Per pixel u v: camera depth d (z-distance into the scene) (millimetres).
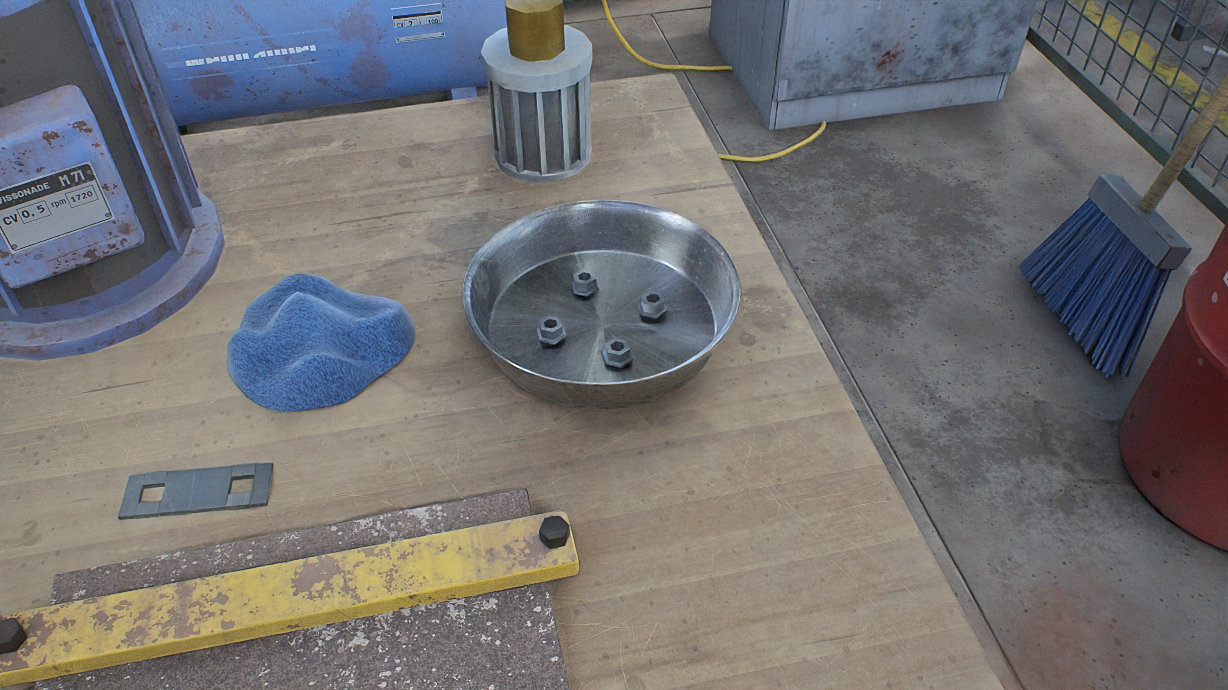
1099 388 1621
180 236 598
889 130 2161
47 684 415
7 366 558
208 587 434
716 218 647
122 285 567
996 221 1933
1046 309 1756
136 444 517
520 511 476
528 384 514
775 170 2059
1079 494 1472
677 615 445
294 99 1882
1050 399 1605
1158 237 1515
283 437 520
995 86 2216
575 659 430
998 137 2139
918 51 2082
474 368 554
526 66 624
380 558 444
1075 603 1344
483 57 634
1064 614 1332
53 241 491
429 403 536
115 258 551
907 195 1995
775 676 424
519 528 454
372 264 618
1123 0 2589
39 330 561
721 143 2138
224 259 623
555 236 594
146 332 577
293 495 493
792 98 2094
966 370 1653
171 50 1743
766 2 2045
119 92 517
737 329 574
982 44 2105
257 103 1869
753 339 568
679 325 559
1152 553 1398
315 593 431
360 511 486
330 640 429
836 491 492
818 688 419
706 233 570
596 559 466
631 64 2370
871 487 493
